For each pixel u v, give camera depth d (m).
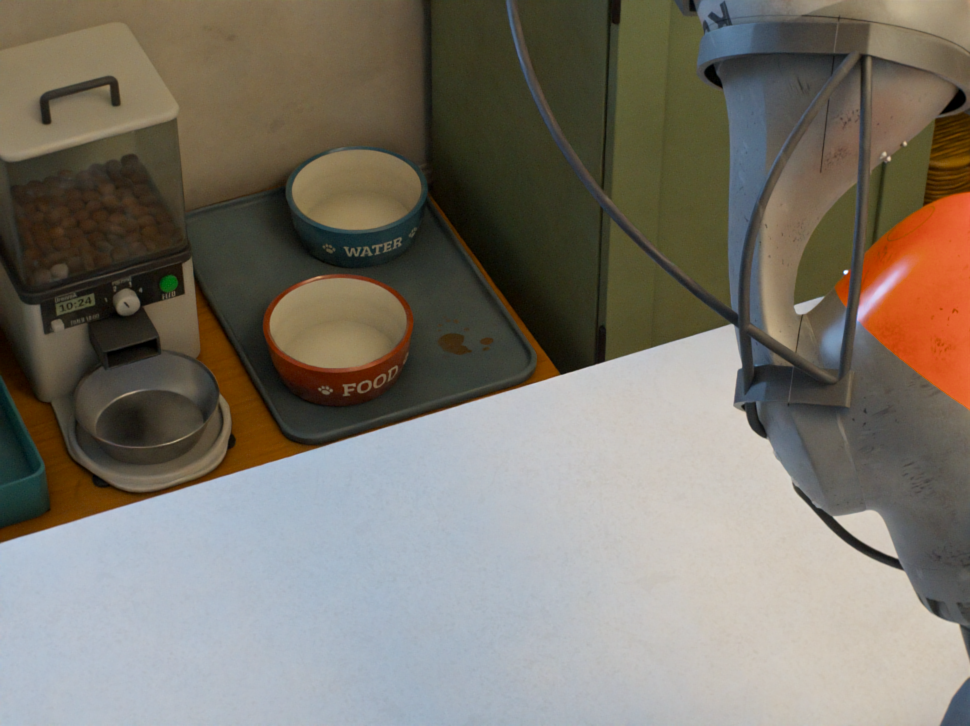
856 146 1.304
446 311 2.853
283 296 2.778
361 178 2.985
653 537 1.690
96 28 2.678
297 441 2.702
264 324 2.744
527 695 1.592
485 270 3.015
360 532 1.692
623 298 2.714
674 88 2.571
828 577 1.665
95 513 2.631
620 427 1.765
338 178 2.980
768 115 1.299
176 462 2.671
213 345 2.817
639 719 1.579
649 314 2.747
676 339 2.800
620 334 2.746
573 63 2.602
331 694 1.592
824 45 1.276
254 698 1.589
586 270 2.729
